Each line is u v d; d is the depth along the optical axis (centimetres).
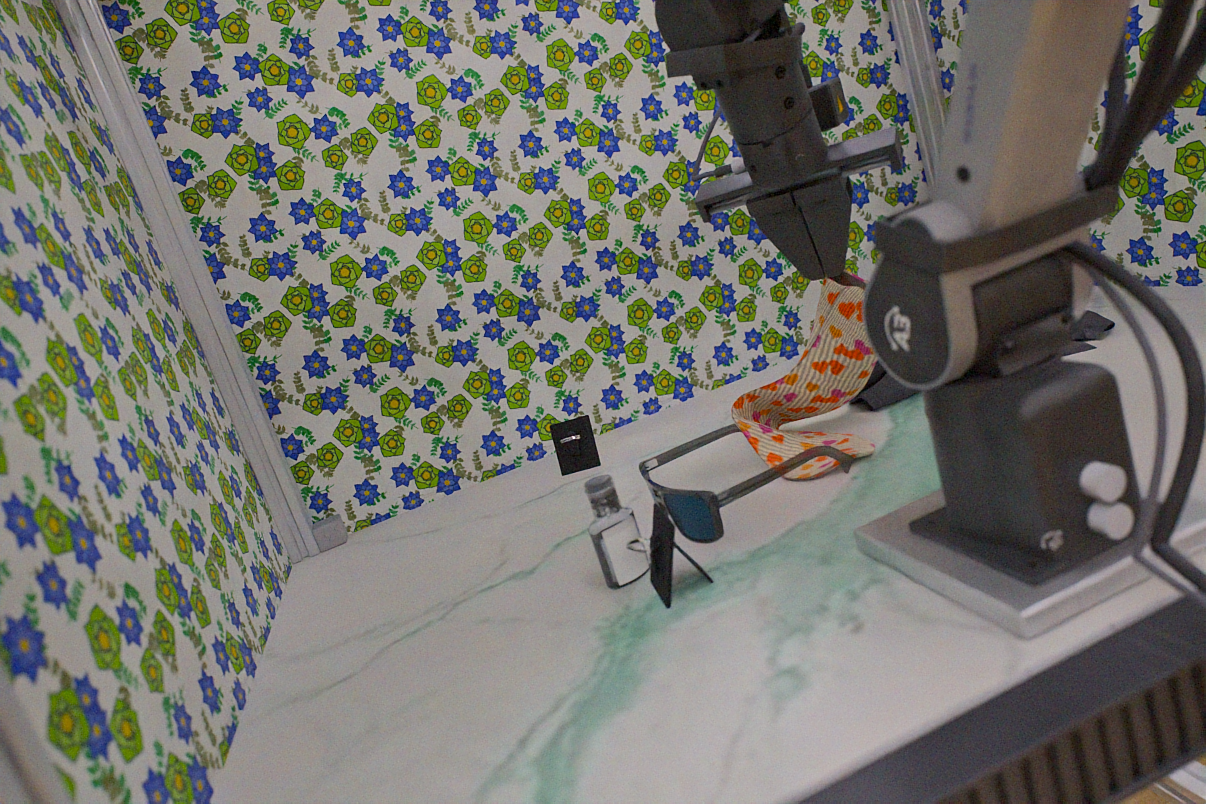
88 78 69.9
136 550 44.6
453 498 84.0
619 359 89.0
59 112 59.2
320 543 80.2
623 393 89.6
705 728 35.2
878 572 43.0
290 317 79.5
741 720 35.0
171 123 74.6
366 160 79.6
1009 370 36.2
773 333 93.6
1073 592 34.0
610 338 88.5
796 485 58.0
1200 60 31.5
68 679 33.5
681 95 87.2
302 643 59.4
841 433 65.2
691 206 89.1
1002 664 33.0
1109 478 34.2
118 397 50.2
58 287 47.2
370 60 78.5
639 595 49.5
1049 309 36.6
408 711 44.9
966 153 32.5
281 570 74.4
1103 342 65.6
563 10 82.8
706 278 90.6
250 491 73.8
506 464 87.1
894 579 41.8
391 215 80.8
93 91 70.2
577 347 87.6
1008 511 37.1
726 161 89.5
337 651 55.9
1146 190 73.2
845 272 59.6
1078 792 29.8
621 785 33.4
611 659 43.3
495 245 83.9
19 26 57.7
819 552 47.2
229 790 43.0
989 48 29.7
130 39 72.9
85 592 37.4
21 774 24.6
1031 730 29.5
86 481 41.7
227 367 76.4
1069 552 35.2
